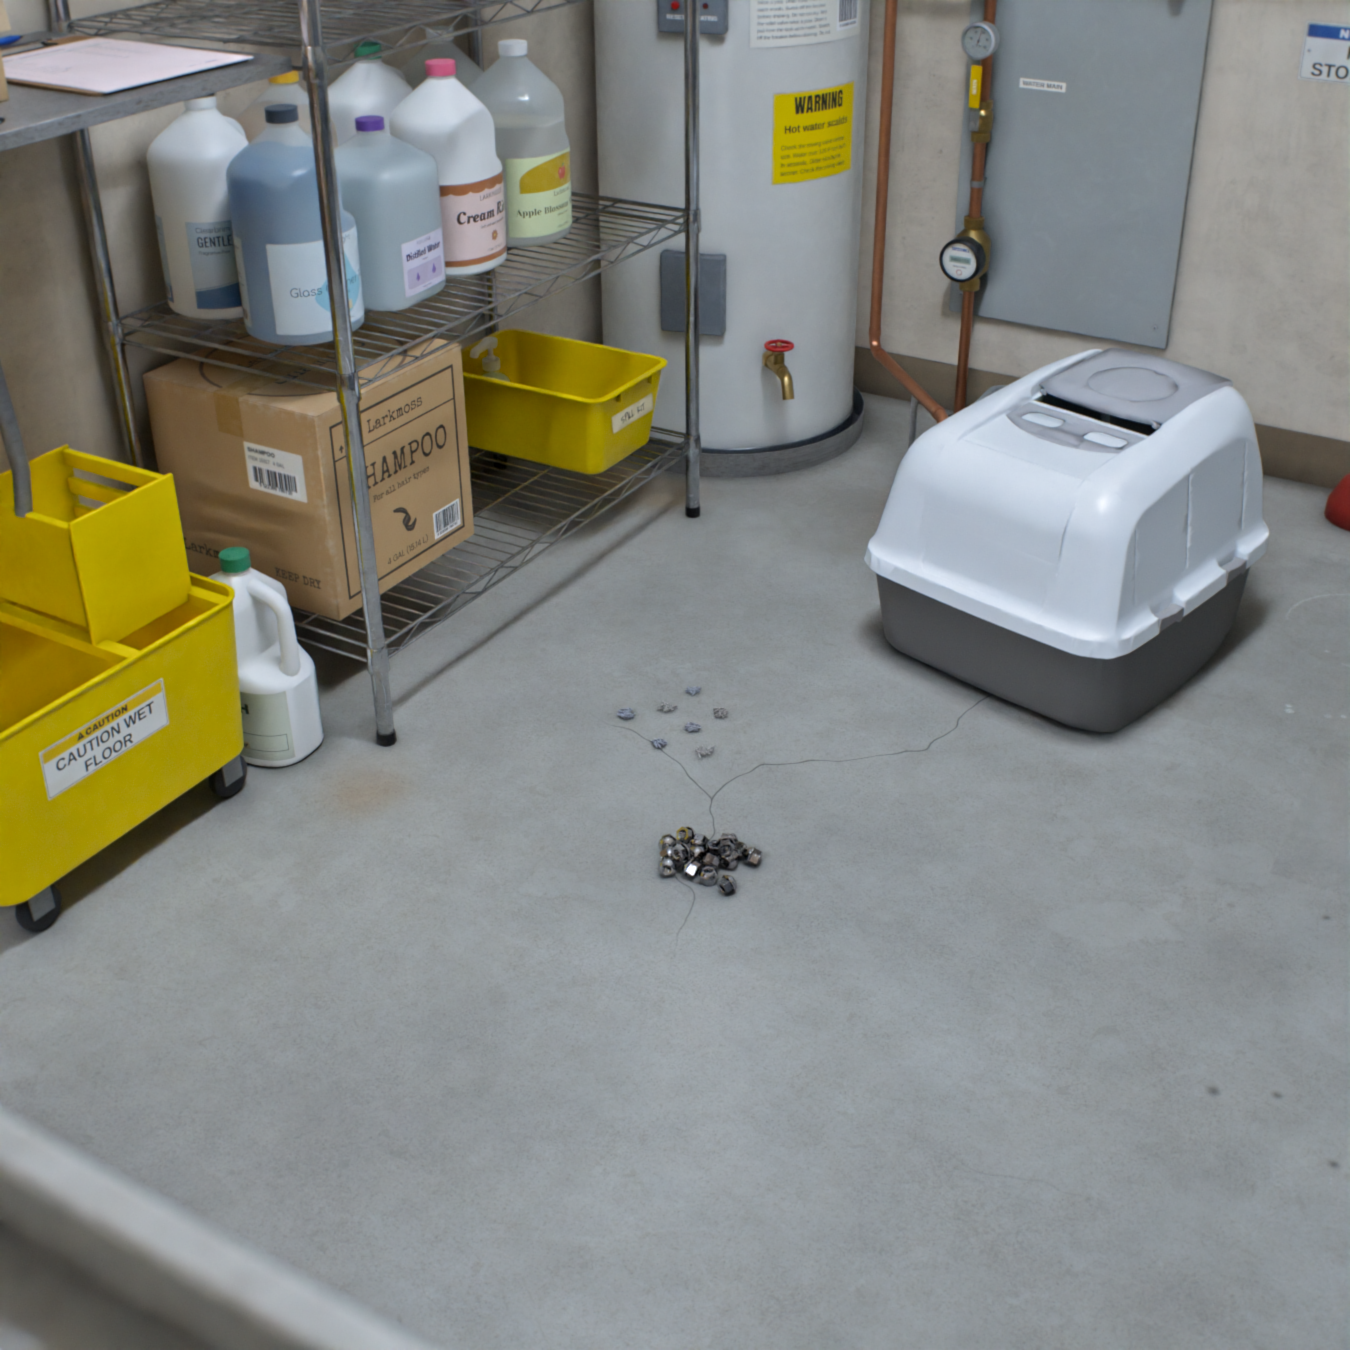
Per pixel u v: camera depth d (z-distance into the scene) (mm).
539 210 2613
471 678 2611
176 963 2030
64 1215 171
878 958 2038
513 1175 1740
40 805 1982
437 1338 1563
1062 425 2503
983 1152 1765
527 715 2518
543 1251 1654
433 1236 1670
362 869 2193
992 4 3068
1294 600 2821
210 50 2006
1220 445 2461
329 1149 1770
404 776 2379
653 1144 1778
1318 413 3163
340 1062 1884
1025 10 3090
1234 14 2924
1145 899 2132
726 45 2874
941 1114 1813
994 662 2496
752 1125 1801
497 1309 1593
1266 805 2308
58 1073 1864
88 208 2267
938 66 3241
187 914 2111
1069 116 3137
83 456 2176
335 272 2091
